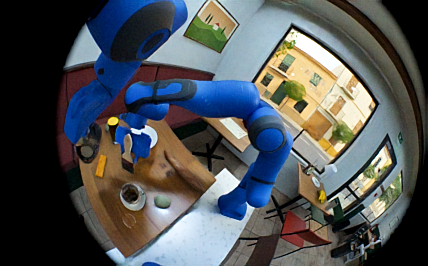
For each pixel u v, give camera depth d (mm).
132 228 155
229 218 551
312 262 578
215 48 1416
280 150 343
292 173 1709
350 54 918
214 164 1617
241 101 274
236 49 1603
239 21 1282
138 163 393
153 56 786
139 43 55
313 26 1037
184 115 1383
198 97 257
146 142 316
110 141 328
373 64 735
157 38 75
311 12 933
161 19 53
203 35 1081
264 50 1448
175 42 878
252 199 388
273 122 251
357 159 1175
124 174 299
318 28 1015
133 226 165
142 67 715
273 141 254
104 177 200
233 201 528
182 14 102
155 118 320
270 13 1215
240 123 1432
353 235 766
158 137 593
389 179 716
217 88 270
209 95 266
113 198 180
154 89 219
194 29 919
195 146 1677
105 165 237
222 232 450
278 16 1189
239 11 1104
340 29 821
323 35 1023
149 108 268
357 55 858
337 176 1376
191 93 242
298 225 855
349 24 602
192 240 332
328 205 868
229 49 1647
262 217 1235
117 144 357
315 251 802
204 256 277
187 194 450
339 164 1339
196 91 252
